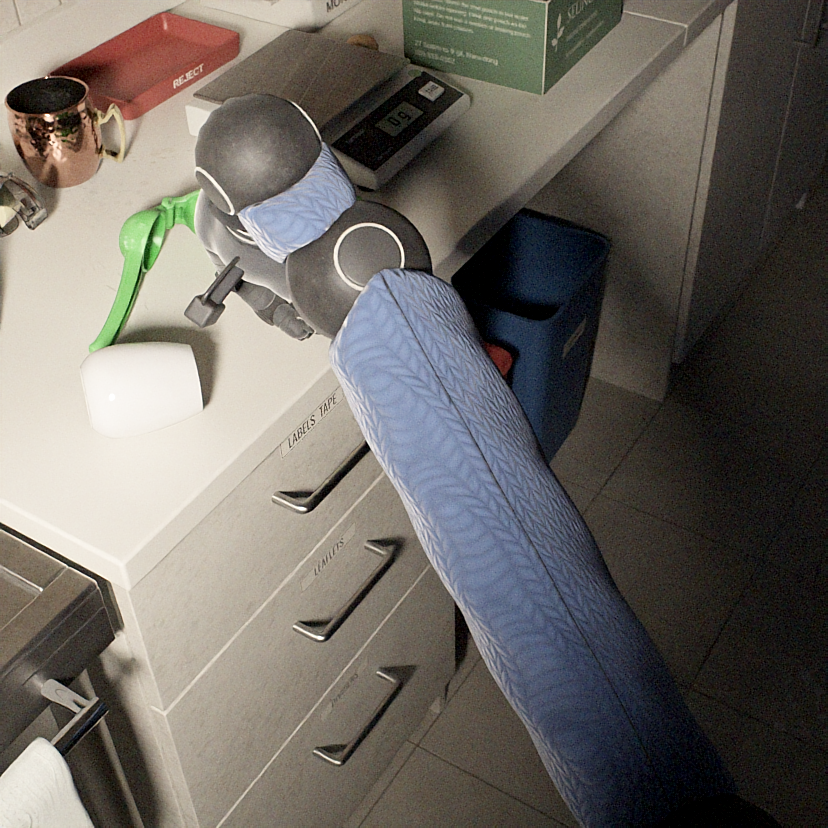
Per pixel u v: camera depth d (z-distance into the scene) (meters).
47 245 1.221
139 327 1.117
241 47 1.541
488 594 0.686
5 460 0.991
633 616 0.701
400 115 1.315
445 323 0.703
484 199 1.263
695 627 1.923
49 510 0.948
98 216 1.258
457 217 1.239
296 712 1.320
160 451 0.994
